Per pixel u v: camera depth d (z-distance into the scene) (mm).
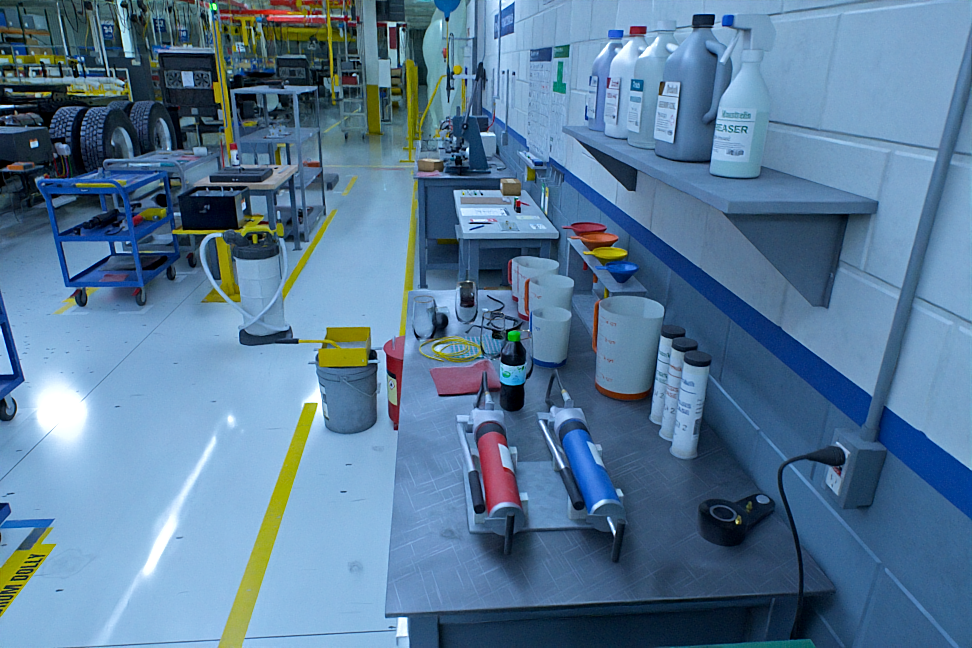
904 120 958
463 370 1847
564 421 1423
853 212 1013
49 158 6683
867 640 1058
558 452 1339
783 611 1157
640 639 1224
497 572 1125
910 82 945
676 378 1479
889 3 991
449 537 1206
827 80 1145
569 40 3171
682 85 1346
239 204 4800
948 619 891
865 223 1047
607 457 1463
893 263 986
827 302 1142
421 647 1116
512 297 2427
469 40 9287
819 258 1122
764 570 1141
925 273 922
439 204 5216
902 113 962
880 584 1031
